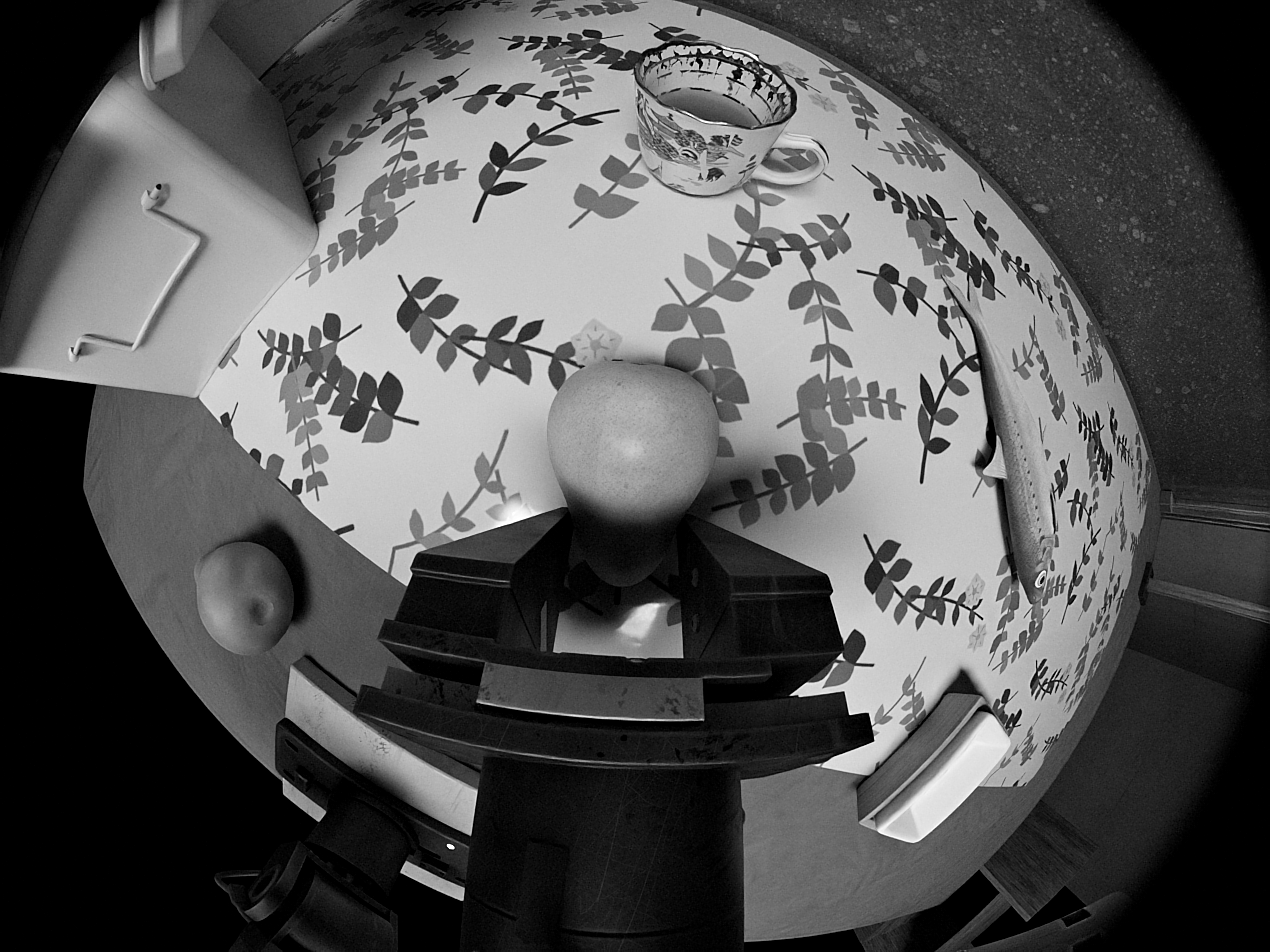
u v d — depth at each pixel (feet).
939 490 0.628
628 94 0.576
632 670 0.209
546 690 0.196
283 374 0.569
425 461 0.589
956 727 0.532
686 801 0.171
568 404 0.412
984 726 0.514
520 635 0.287
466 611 0.242
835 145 0.596
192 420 0.562
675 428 0.390
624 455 0.384
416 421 0.586
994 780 0.692
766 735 0.178
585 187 0.583
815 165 0.481
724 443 0.607
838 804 0.658
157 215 0.182
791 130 0.592
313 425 0.577
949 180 0.610
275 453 0.574
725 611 0.271
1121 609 0.721
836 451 0.615
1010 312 0.627
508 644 0.254
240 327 0.540
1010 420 0.565
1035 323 0.633
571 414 0.406
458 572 0.257
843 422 0.614
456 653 0.207
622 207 0.587
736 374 0.604
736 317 0.601
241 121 0.286
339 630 0.598
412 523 0.591
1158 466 0.693
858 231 0.604
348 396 0.579
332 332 0.572
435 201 0.571
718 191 0.544
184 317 0.380
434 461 0.590
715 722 0.200
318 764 0.515
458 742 0.167
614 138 0.580
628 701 0.195
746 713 0.204
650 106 0.379
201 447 0.567
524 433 0.594
